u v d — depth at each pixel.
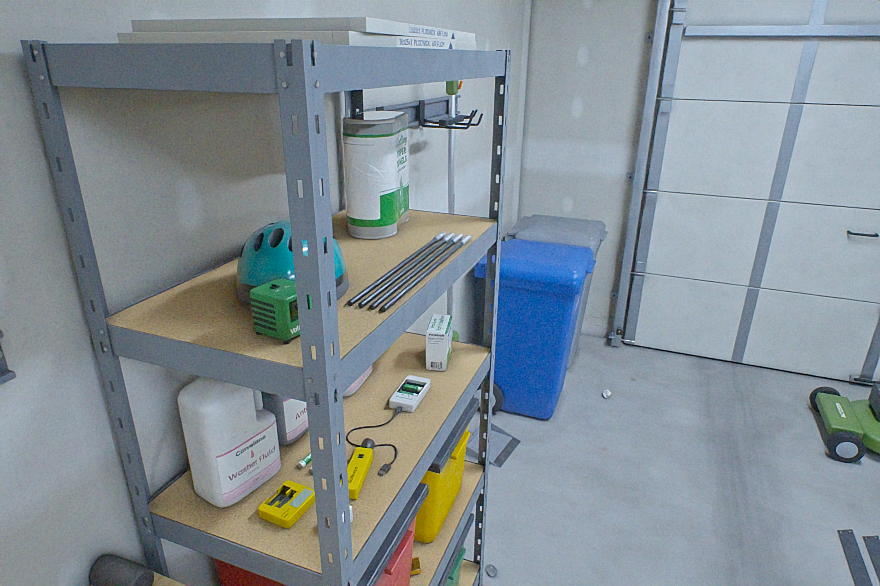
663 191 3.499
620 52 3.366
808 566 2.221
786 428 3.053
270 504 1.114
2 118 0.811
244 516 1.095
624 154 3.556
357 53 0.756
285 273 0.952
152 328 0.937
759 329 3.564
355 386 1.488
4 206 0.831
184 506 1.117
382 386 1.530
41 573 0.973
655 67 3.216
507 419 3.107
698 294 3.625
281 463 1.238
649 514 2.469
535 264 2.791
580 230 3.328
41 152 0.869
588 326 4.041
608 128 3.537
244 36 0.816
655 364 3.679
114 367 0.970
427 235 1.436
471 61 1.175
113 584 1.017
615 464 2.771
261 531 1.061
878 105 2.958
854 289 3.295
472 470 1.883
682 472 2.721
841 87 2.988
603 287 3.902
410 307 1.062
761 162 3.242
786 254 3.361
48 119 0.823
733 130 3.237
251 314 0.991
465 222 1.551
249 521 1.083
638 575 2.176
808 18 2.939
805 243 3.304
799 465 2.775
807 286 3.380
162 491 1.158
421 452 1.277
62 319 0.941
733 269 3.497
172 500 1.132
